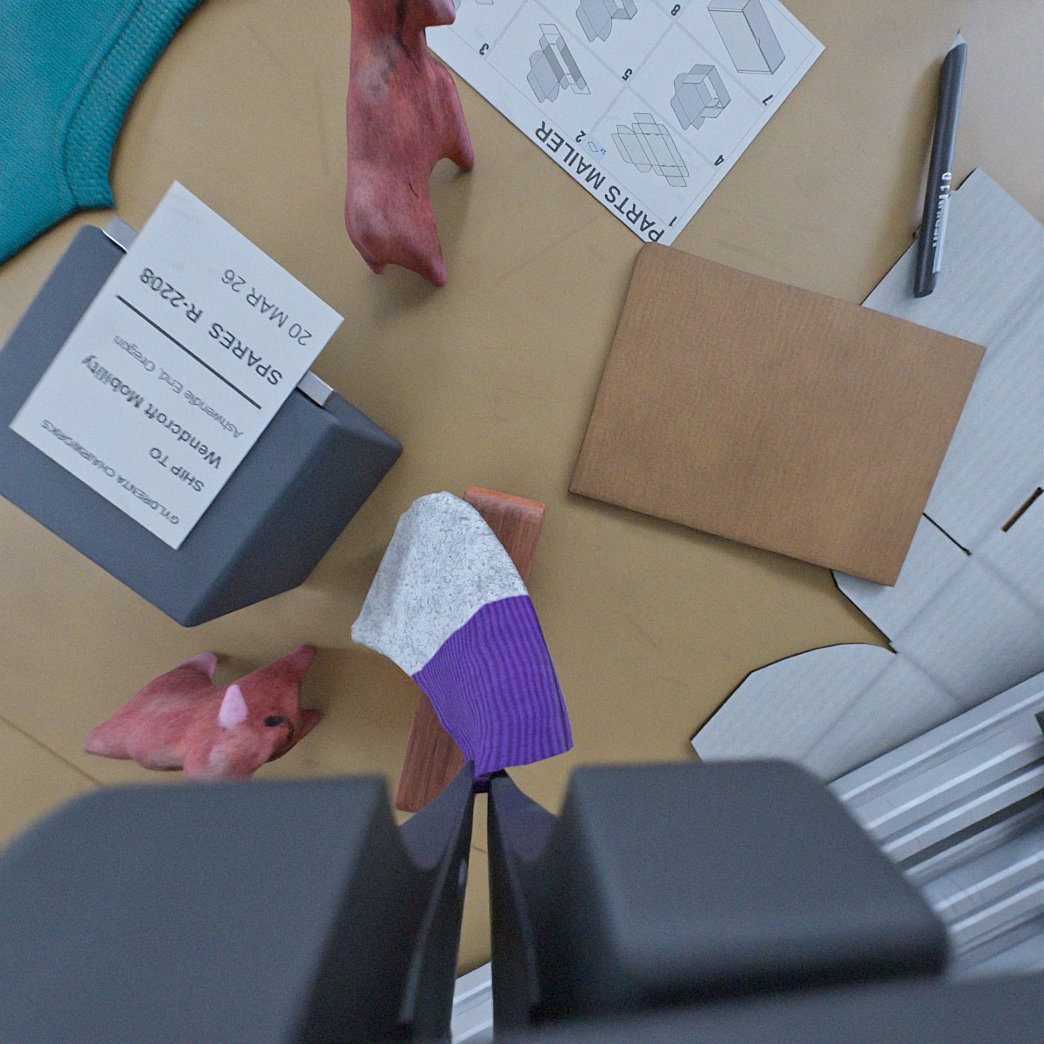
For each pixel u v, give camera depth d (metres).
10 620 0.220
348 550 0.218
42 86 0.188
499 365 0.209
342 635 0.223
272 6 0.191
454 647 0.121
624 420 0.209
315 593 0.221
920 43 0.196
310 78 0.194
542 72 0.195
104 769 0.230
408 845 0.057
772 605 0.225
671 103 0.197
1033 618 0.224
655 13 0.193
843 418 0.207
